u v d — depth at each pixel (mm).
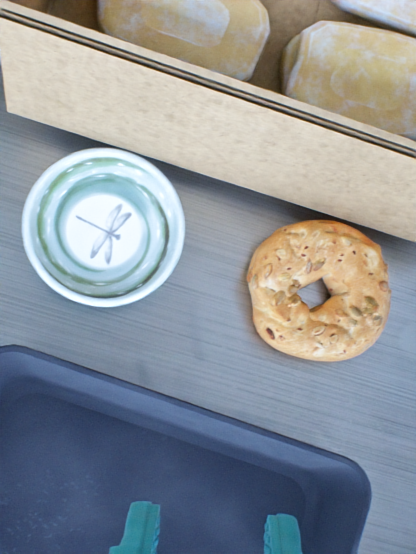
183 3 453
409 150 372
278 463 454
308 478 456
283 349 455
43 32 348
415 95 472
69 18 468
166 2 451
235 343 467
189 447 449
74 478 436
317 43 464
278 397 467
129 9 447
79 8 470
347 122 369
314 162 403
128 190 459
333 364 476
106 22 445
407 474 474
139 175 455
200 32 453
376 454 472
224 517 447
